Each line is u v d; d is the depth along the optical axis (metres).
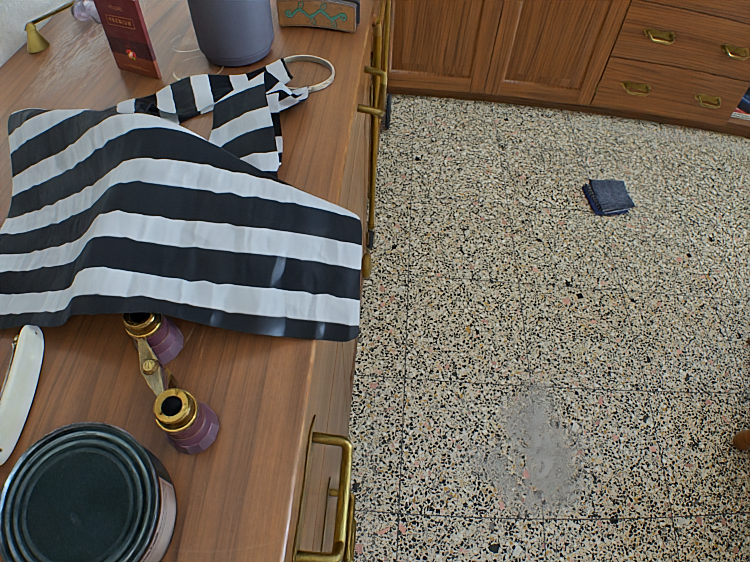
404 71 1.785
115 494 0.206
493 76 1.765
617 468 1.060
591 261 1.434
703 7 1.431
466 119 1.842
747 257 1.472
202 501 0.233
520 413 1.141
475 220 1.518
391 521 0.988
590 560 0.939
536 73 1.737
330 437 0.392
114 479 0.210
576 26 1.565
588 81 1.737
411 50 1.706
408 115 1.843
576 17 1.538
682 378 1.202
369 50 0.773
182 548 0.219
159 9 0.567
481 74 1.762
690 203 1.616
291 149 0.398
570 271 1.408
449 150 1.722
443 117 1.844
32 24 0.489
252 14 0.433
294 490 0.241
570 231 1.505
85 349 0.281
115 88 0.454
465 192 1.593
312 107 0.435
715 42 1.527
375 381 1.183
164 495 0.214
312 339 0.292
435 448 1.086
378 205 1.543
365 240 1.174
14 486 0.202
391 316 1.296
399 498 1.017
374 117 1.073
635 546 0.953
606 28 1.555
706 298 1.364
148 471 0.212
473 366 1.214
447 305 1.323
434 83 1.813
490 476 1.050
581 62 1.679
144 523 0.199
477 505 1.011
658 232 1.521
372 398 1.156
